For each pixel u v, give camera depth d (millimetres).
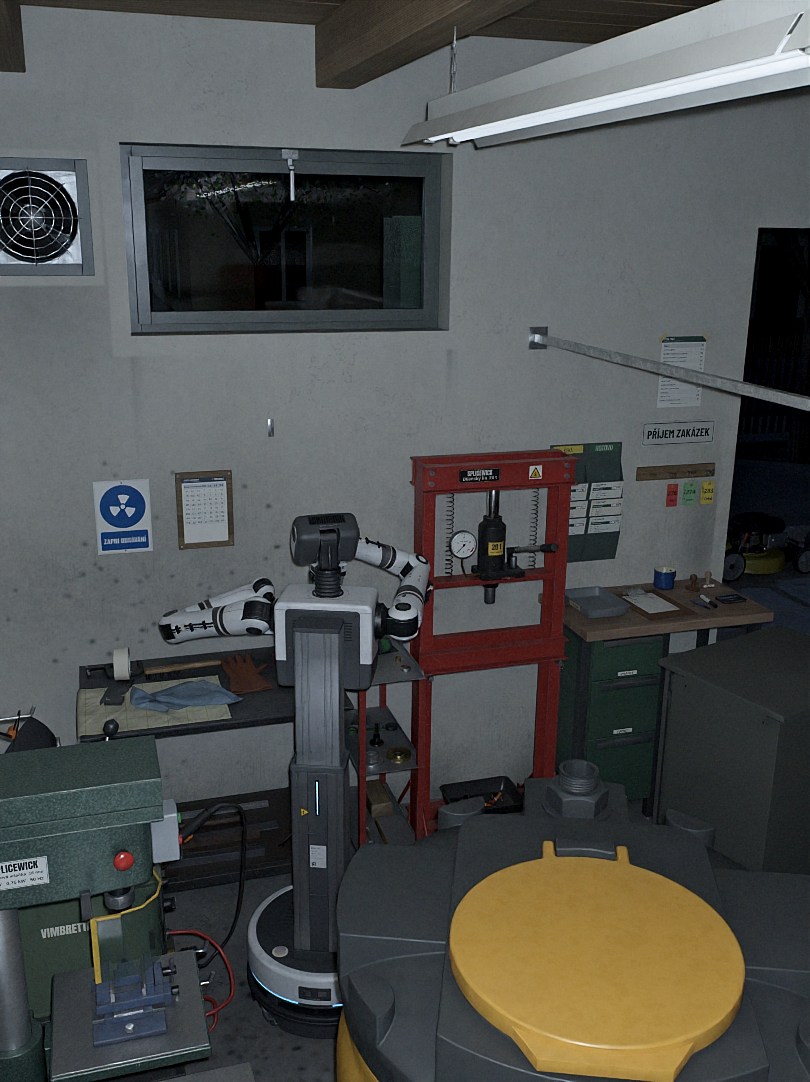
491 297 4072
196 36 3514
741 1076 1577
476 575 3928
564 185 4034
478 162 3911
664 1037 1583
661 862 2103
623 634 4113
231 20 3532
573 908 1881
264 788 4375
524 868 1997
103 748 2148
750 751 3592
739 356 4471
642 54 1659
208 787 4298
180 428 3860
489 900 1901
